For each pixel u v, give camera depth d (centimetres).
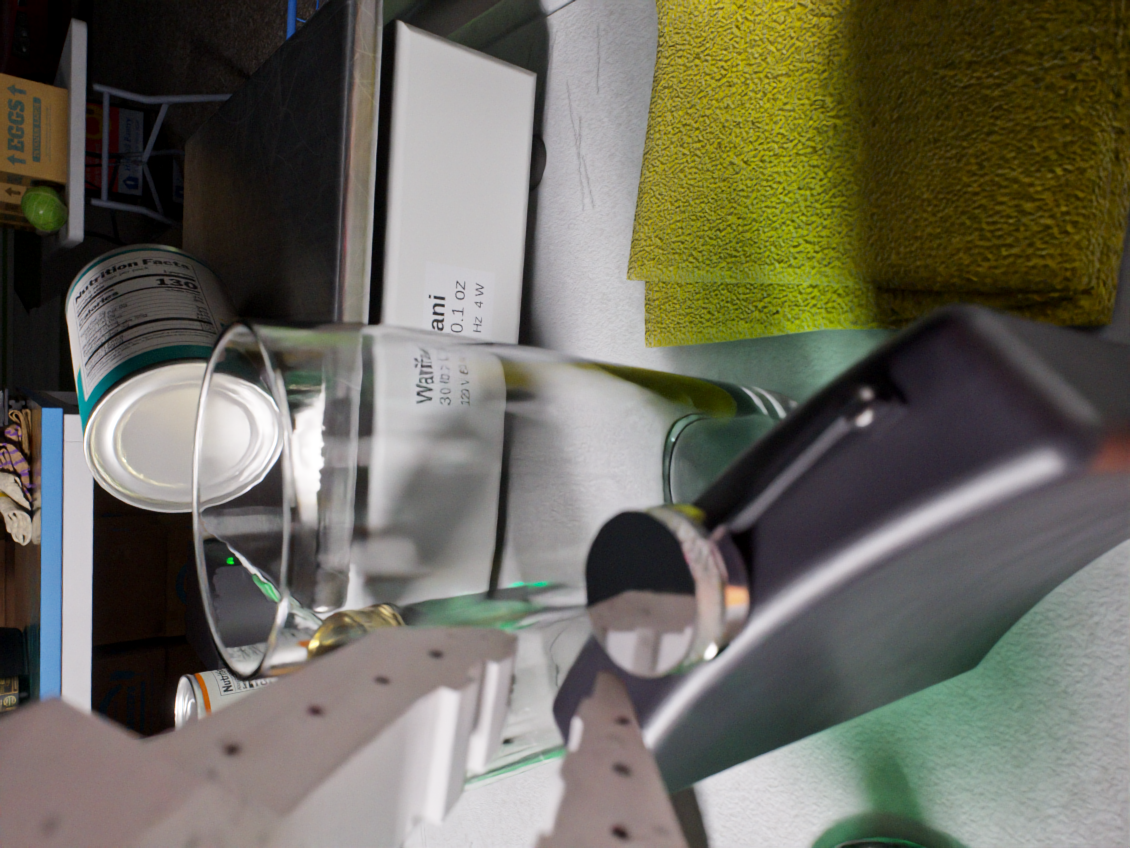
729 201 25.3
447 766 8.9
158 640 359.3
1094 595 18.0
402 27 29.7
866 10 21.5
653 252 28.2
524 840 37.2
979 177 18.8
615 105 31.8
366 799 7.5
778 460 9.1
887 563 8.3
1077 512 10.0
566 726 12.4
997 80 18.6
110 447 29.1
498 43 39.5
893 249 20.6
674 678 10.4
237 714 7.4
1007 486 7.1
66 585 112.4
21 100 260.4
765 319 24.5
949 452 7.4
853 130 21.8
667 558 8.8
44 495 108.9
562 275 34.8
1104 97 17.1
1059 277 17.6
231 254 40.4
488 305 33.4
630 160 31.1
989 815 19.9
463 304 32.7
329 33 28.7
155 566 342.2
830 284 22.3
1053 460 6.8
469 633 10.3
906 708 21.7
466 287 32.6
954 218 19.3
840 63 22.1
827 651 11.8
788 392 24.9
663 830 6.9
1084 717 18.1
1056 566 15.6
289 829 6.2
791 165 23.4
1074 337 8.9
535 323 36.5
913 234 20.1
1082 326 18.2
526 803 37.1
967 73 19.2
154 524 354.3
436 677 8.9
